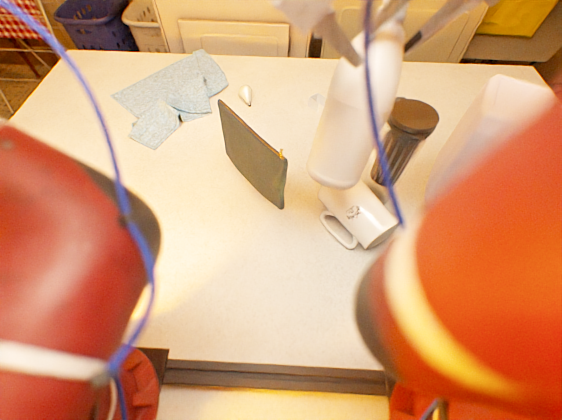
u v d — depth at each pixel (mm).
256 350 581
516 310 89
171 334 596
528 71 1135
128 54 1175
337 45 355
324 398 538
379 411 528
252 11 1230
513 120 506
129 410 457
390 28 411
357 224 656
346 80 444
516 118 507
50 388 203
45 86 1053
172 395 538
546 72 2208
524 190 81
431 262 125
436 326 132
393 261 170
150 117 923
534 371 98
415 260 140
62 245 238
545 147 77
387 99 447
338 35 345
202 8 1232
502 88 566
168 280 659
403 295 154
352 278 666
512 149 91
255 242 714
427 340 146
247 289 649
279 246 709
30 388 195
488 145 540
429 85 1078
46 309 214
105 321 243
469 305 107
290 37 1308
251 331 601
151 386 498
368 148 506
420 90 1061
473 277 101
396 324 171
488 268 94
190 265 679
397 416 475
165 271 671
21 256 226
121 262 264
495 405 220
